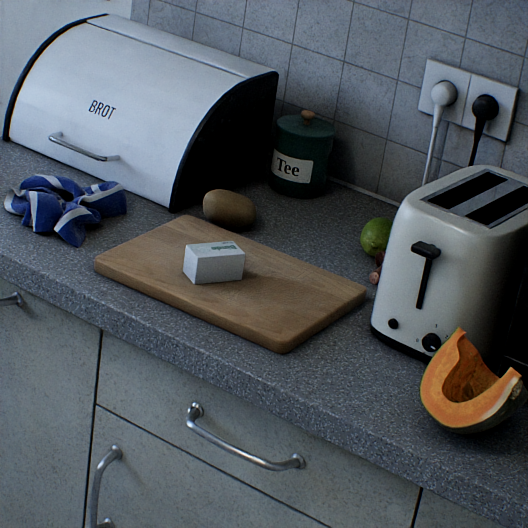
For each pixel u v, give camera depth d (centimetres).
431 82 210.0
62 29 224.6
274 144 218.2
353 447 161.5
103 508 196.6
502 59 202.9
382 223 199.9
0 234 192.2
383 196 222.3
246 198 203.8
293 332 174.2
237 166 216.7
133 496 192.1
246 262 190.4
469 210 173.1
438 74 208.9
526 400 161.2
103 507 196.5
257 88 213.2
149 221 202.9
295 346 174.5
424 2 207.7
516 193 182.7
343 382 168.7
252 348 173.2
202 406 179.2
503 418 158.9
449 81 208.2
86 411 192.6
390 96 216.1
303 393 165.1
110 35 223.8
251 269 188.7
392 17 211.7
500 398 155.6
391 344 177.4
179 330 174.8
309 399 164.0
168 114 207.9
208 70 214.1
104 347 186.7
